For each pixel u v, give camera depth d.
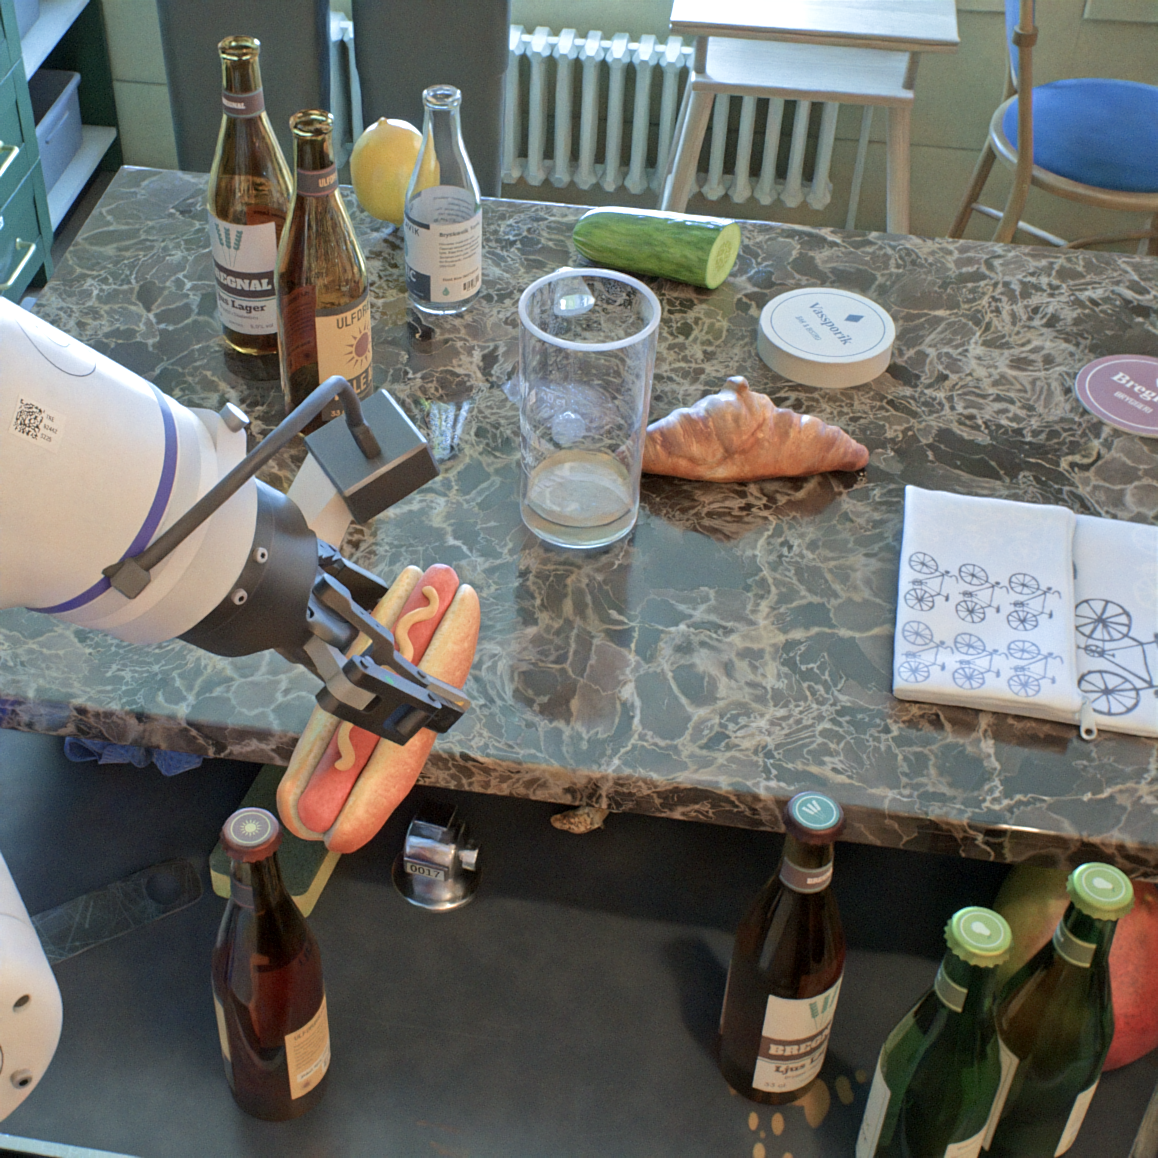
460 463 1.200
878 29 2.611
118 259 1.394
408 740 0.791
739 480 1.170
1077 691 1.012
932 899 1.161
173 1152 1.029
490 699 1.036
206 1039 1.085
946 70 3.390
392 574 1.117
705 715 1.025
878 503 1.167
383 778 0.819
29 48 3.363
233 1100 1.054
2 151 3.139
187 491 0.684
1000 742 1.008
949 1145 0.933
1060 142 2.923
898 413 1.239
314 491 0.765
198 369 1.283
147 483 0.666
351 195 1.465
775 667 1.054
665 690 1.040
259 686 1.045
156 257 1.396
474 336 1.312
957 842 0.976
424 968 1.123
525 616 1.088
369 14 2.605
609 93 3.417
